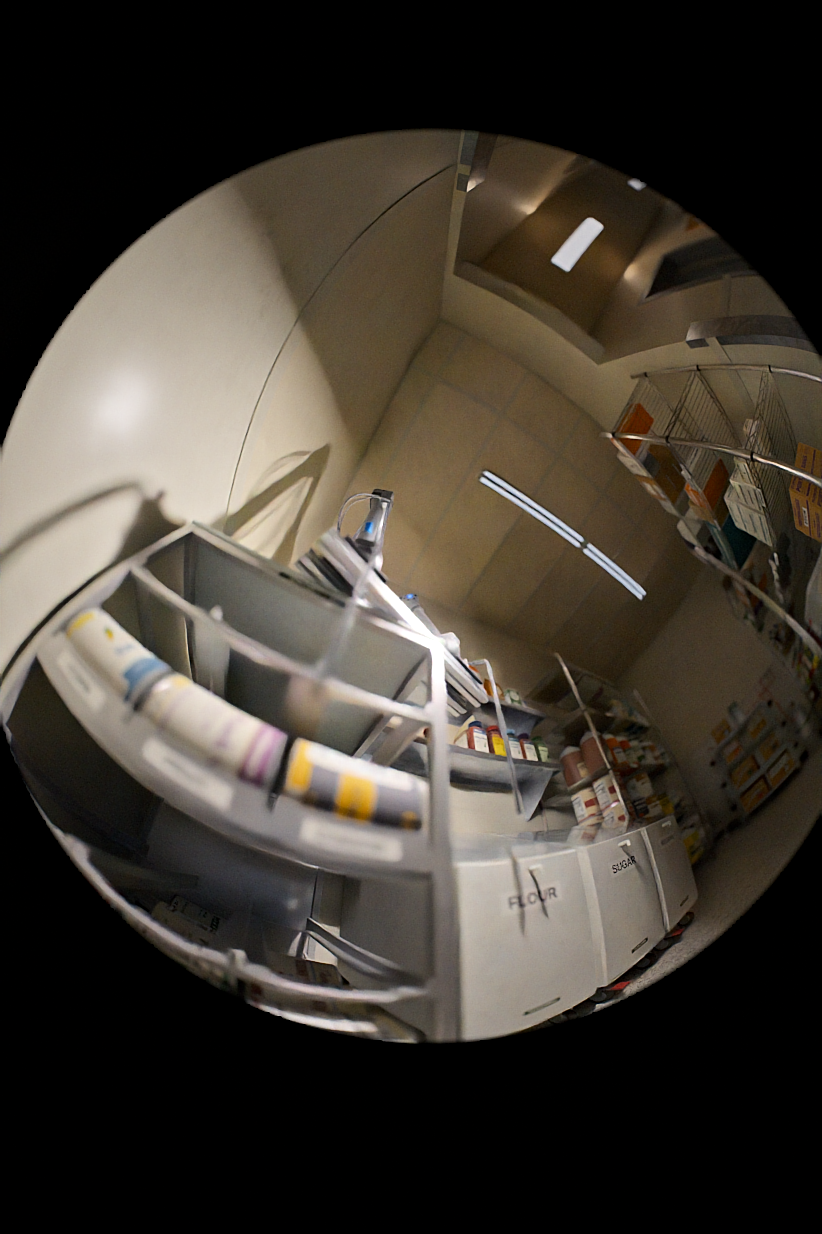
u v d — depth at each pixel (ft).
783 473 1.154
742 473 1.466
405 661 2.104
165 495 1.207
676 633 8.996
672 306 1.732
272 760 0.807
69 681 0.352
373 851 0.694
